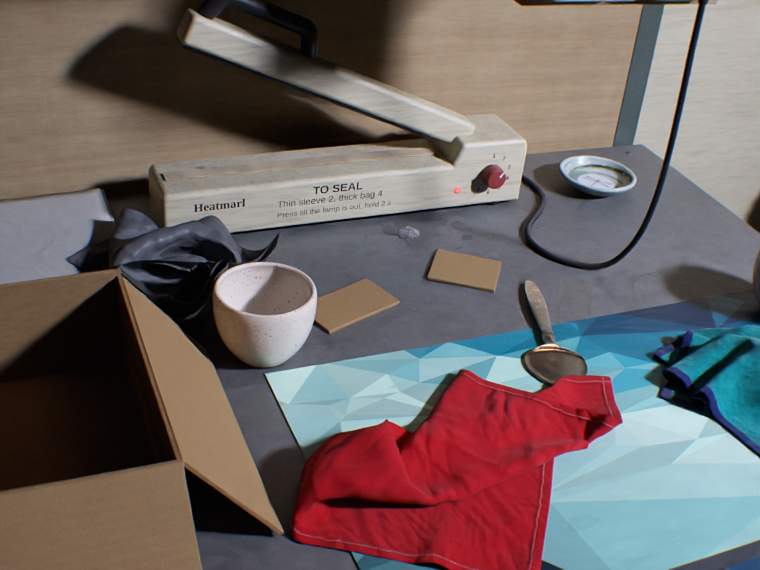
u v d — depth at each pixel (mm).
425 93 1191
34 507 586
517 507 748
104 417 790
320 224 1092
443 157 1120
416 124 1083
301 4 1068
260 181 1033
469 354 911
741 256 1117
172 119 1086
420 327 943
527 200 1185
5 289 768
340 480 713
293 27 975
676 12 1350
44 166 1058
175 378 734
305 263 1021
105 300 809
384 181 1081
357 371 875
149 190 1060
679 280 1059
